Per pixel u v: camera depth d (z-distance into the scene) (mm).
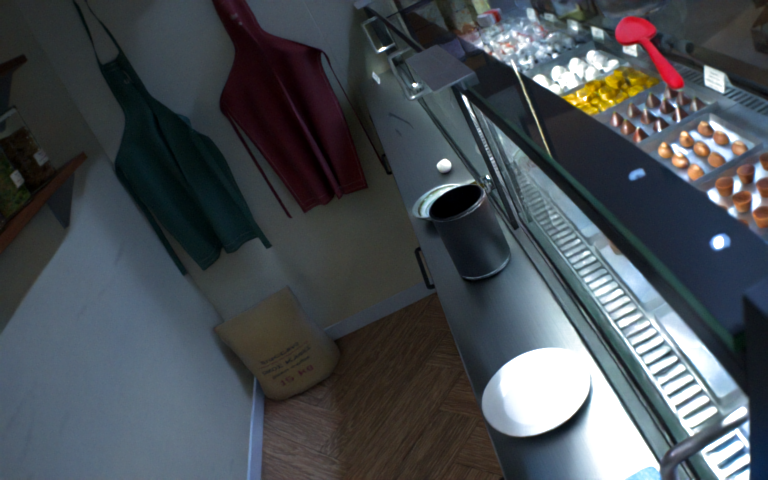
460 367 2023
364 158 2181
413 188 1149
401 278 2422
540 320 690
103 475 1244
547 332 668
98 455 1267
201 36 1909
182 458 1614
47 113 1721
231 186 2017
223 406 2031
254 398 2289
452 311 784
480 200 765
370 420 2004
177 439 1644
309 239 2296
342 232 2300
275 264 2325
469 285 814
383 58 2027
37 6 1757
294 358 2202
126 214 2000
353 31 1972
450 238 784
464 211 759
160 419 1614
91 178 1856
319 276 2372
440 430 1822
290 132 2038
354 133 2135
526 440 556
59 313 1390
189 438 1710
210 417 1903
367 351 2339
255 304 2200
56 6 1771
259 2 1886
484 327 728
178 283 2163
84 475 1179
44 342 1277
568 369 593
